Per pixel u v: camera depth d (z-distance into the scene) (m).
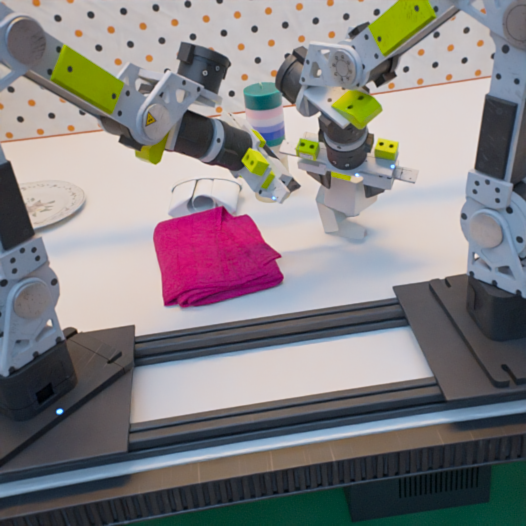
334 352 0.960
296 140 1.547
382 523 1.474
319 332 0.979
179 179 1.441
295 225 1.248
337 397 0.848
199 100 0.925
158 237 1.195
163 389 0.931
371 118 0.915
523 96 0.739
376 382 0.906
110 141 1.632
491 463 0.845
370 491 1.439
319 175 1.110
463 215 0.857
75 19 1.557
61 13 1.548
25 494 0.818
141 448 0.834
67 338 0.970
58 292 0.833
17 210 0.757
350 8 1.612
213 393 0.916
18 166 1.559
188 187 1.310
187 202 1.288
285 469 0.811
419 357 0.938
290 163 1.455
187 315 1.059
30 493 0.818
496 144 0.777
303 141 1.051
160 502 0.819
